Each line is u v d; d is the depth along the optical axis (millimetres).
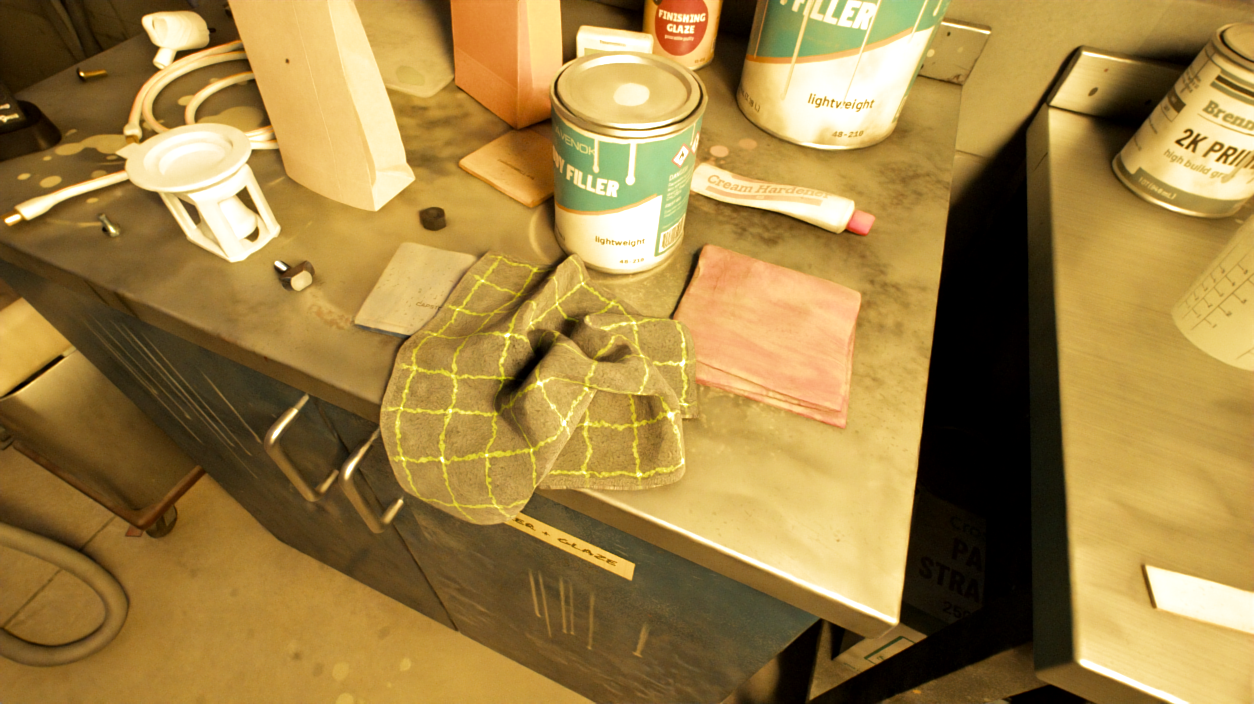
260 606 1148
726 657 548
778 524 347
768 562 333
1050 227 530
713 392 403
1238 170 502
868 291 468
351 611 1148
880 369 420
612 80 413
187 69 629
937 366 1002
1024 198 686
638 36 582
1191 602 325
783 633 448
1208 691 301
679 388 397
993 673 418
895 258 493
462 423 375
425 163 550
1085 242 514
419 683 1077
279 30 423
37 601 1140
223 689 1061
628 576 496
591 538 469
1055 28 621
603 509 361
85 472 1007
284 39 426
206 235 462
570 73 412
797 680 1102
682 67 427
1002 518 557
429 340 400
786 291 448
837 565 333
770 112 586
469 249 481
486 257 466
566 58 683
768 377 403
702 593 456
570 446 365
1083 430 395
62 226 481
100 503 1144
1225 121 487
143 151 425
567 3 774
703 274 459
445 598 912
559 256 480
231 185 428
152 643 1102
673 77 421
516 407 348
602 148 385
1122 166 570
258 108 597
